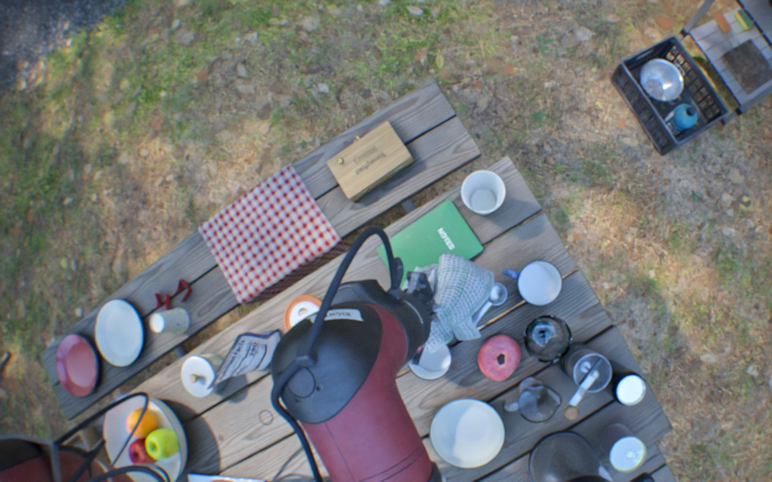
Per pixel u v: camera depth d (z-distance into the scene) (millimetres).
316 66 1757
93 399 1198
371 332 347
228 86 1758
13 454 282
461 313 706
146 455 824
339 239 1243
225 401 901
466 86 1739
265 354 834
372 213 1250
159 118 1748
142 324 1200
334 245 1248
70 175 1730
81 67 1791
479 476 879
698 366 1620
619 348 903
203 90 1757
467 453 867
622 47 1753
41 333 1655
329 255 1320
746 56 1573
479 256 925
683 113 1536
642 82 1689
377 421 312
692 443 1591
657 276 1660
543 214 932
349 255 326
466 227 919
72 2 1838
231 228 1249
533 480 877
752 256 1659
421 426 891
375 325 361
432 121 1274
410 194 1255
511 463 885
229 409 896
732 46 1579
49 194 1725
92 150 1742
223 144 1730
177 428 833
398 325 409
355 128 1275
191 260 1242
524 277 917
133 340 1210
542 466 770
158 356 1214
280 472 881
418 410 895
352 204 1253
